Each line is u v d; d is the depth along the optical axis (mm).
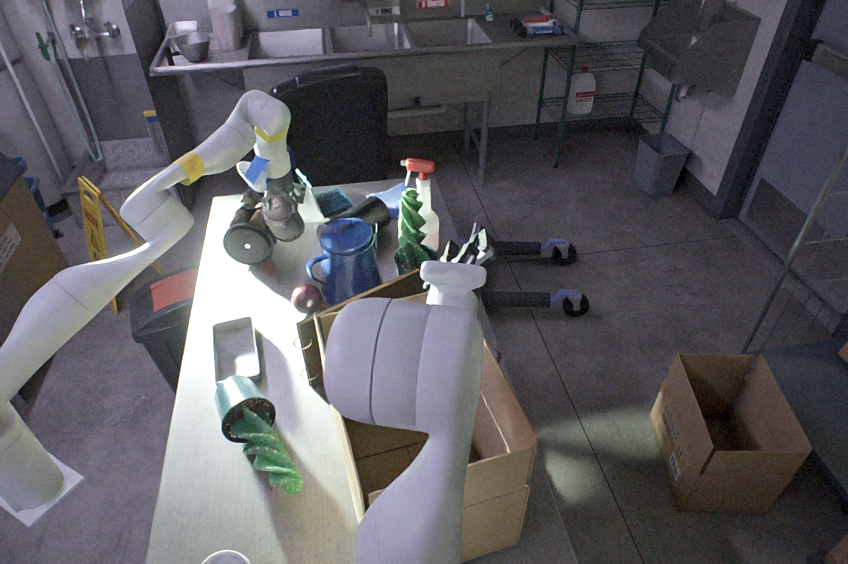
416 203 1352
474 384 390
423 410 381
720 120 3221
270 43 3327
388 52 2940
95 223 2608
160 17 3266
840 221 2629
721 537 1922
